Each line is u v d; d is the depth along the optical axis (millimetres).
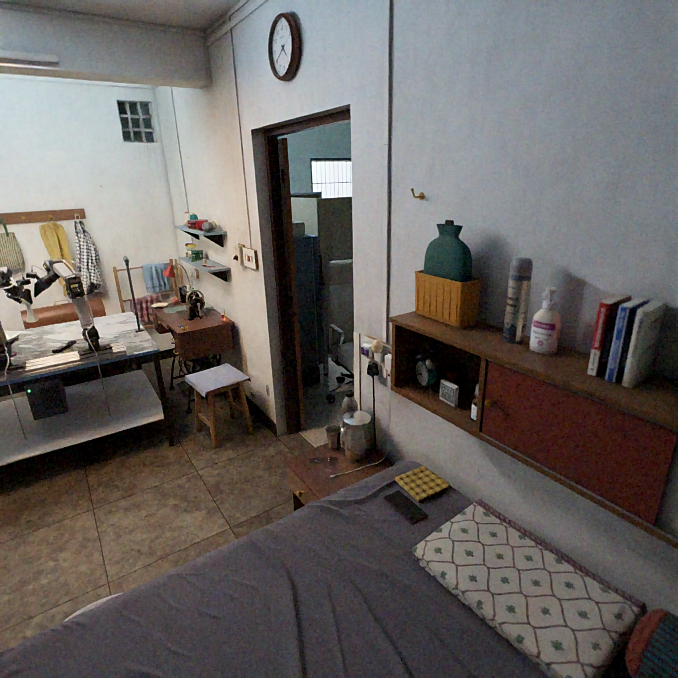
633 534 1178
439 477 1677
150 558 2233
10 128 3564
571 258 1161
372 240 1844
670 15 890
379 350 1853
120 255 4254
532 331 1187
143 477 2849
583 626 1082
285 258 2874
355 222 1916
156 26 2641
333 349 3719
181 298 3712
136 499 2653
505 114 1231
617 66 985
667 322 1008
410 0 1422
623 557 1215
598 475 1019
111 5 2348
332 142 6555
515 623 1100
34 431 2987
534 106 1159
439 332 1363
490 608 1139
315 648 1091
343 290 3672
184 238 4253
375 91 1643
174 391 4008
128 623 1168
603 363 1046
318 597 1224
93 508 2590
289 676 1030
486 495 1602
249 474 2846
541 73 1126
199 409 3285
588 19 1013
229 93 2714
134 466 2963
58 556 2262
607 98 1014
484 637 1103
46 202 3823
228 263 3367
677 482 895
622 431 952
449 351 1592
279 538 1422
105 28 2521
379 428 2098
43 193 3795
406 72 1499
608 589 1181
